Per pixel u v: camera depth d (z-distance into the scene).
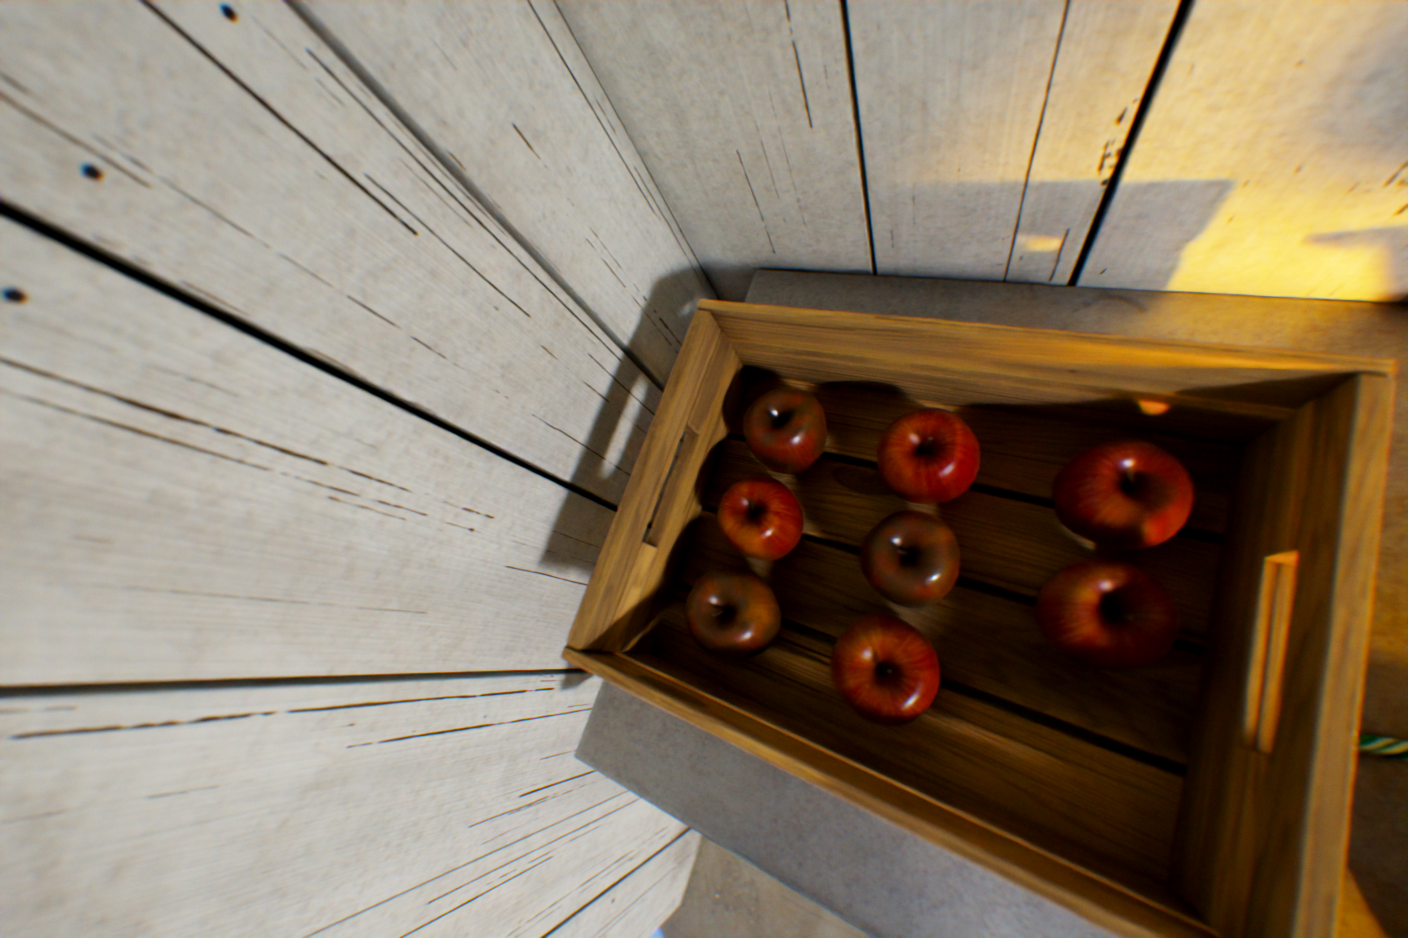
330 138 0.288
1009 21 0.302
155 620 0.268
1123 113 0.327
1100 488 0.343
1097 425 0.413
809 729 0.410
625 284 0.527
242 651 0.306
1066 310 0.464
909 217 0.462
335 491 0.330
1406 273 0.360
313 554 0.327
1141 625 0.317
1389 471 0.354
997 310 0.487
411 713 0.419
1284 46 0.271
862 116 0.388
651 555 0.454
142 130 0.228
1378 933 0.296
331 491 0.328
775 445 0.441
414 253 0.342
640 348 0.573
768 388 0.536
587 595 0.403
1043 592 0.359
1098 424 0.411
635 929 0.983
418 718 0.426
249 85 0.255
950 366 0.404
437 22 0.318
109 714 0.260
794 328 0.430
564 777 0.639
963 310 0.499
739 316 0.442
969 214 0.438
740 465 0.521
